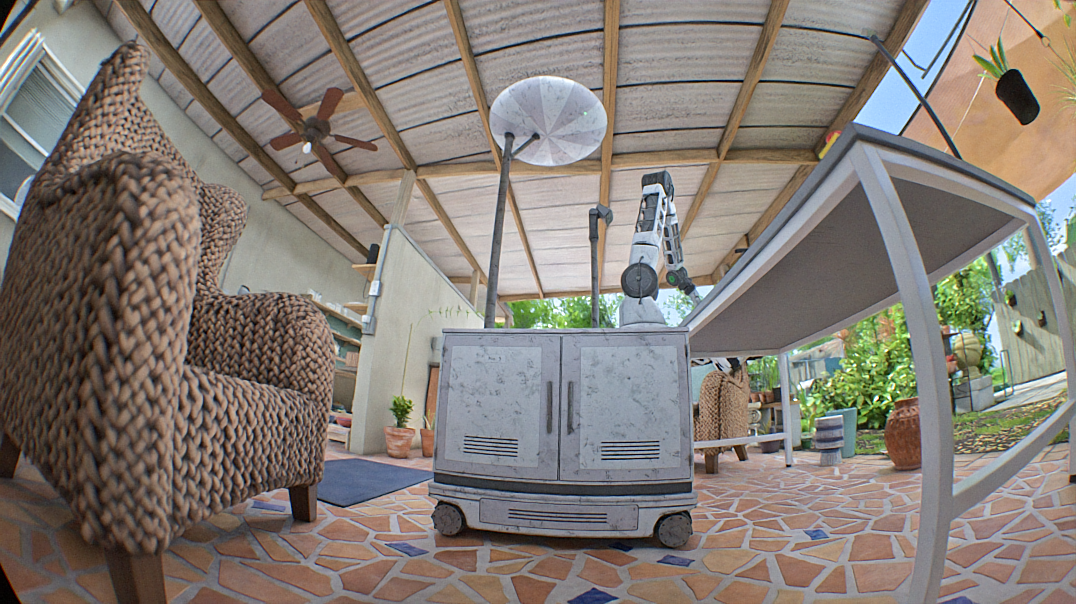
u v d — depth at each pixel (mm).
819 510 811
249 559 390
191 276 295
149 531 157
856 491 876
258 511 633
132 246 204
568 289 5766
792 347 1744
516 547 788
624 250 4371
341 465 1522
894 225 326
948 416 231
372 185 3252
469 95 2229
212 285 770
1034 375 1445
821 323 1348
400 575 538
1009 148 947
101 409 148
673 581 561
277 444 545
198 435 302
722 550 685
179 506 229
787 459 1660
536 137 1573
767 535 721
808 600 360
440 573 581
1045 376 1298
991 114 897
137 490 161
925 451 245
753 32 1525
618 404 888
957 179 342
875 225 578
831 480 1134
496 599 499
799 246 709
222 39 1250
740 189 3057
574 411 896
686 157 2586
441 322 3567
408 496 1195
